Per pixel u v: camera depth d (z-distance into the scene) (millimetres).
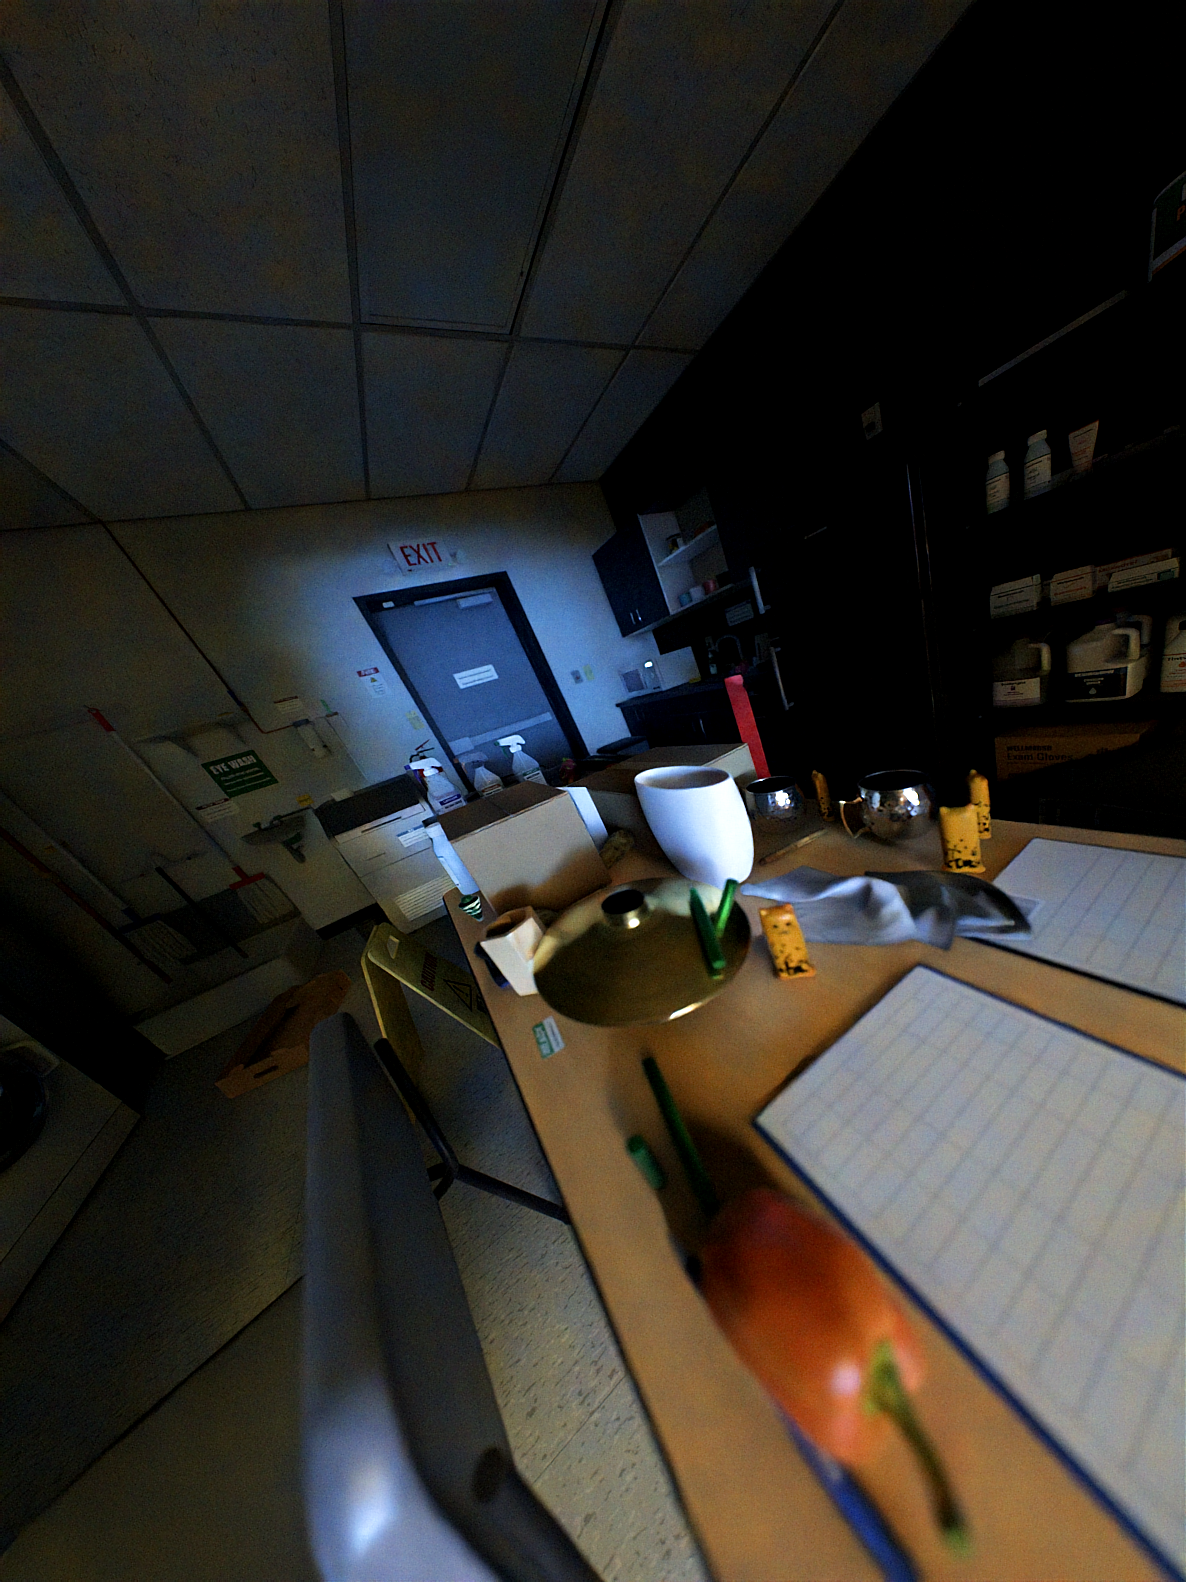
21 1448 757
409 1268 296
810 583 1568
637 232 1396
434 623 2791
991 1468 160
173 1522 372
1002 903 409
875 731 1668
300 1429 402
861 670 1586
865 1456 155
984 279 1309
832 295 1593
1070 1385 169
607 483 2985
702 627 2982
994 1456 162
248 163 966
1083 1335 179
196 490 1894
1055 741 1469
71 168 892
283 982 2014
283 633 2288
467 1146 1040
